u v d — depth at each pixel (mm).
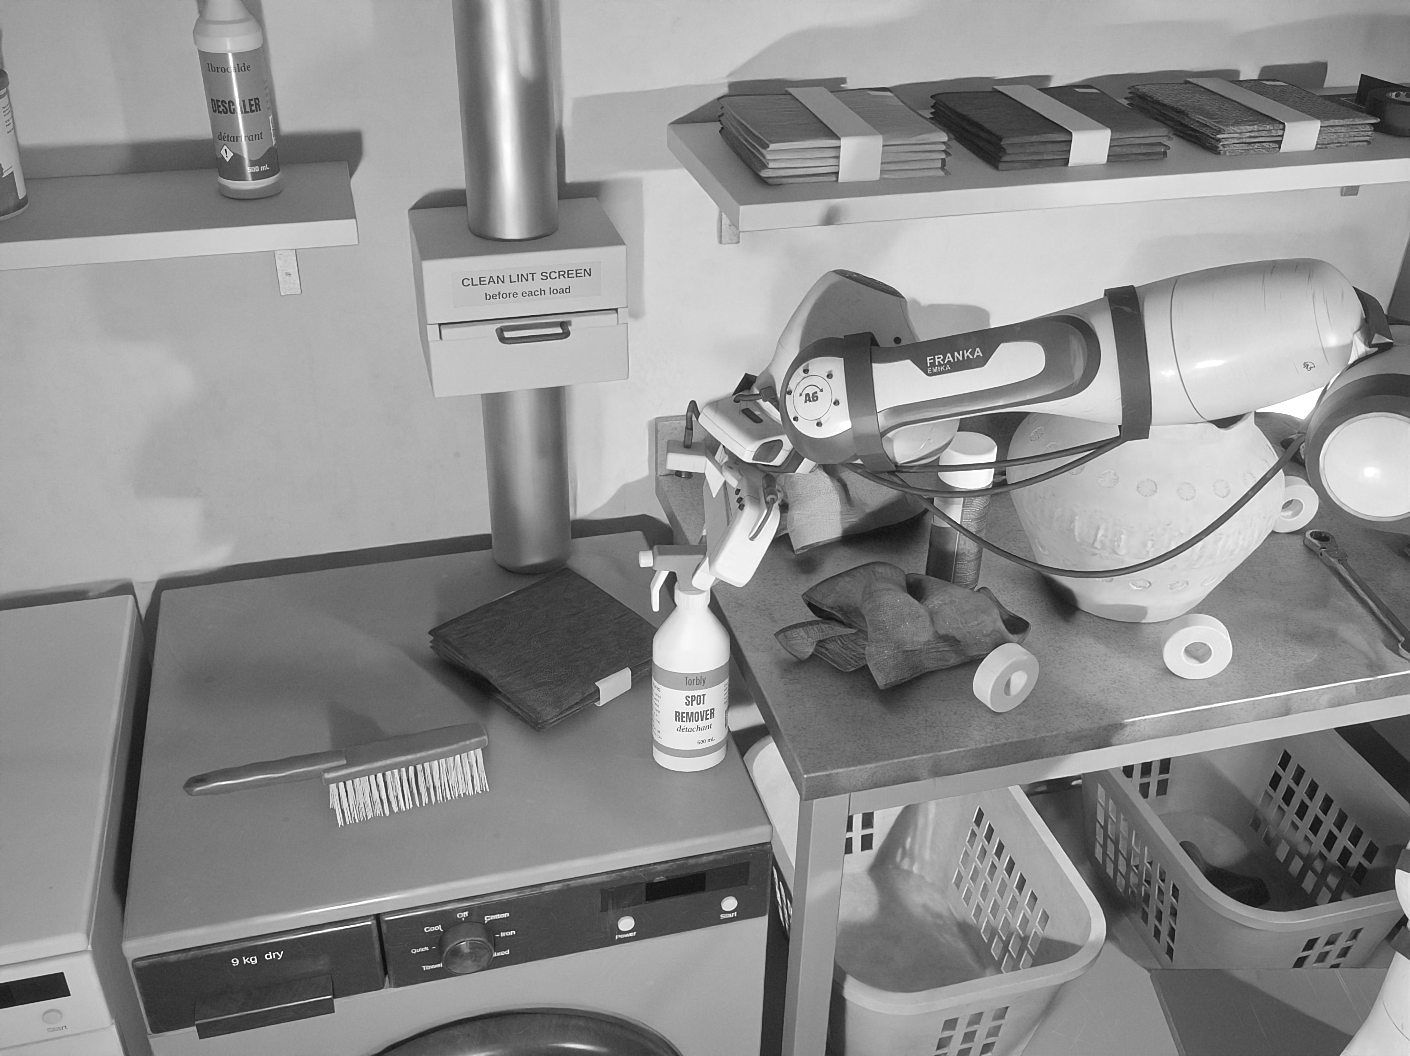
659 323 1732
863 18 1602
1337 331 934
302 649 1571
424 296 1455
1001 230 1793
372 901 1253
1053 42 1679
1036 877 1880
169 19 1412
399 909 1273
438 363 1496
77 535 1672
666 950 1392
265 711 1476
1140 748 1476
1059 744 1402
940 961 2022
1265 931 1791
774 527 1192
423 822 1336
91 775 1385
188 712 1472
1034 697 1439
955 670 1476
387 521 1774
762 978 1454
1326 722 1536
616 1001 1412
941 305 1827
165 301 1557
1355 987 1306
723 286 1729
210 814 1341
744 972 1441
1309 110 1582
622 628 1565
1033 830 1888
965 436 1535
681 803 1365
